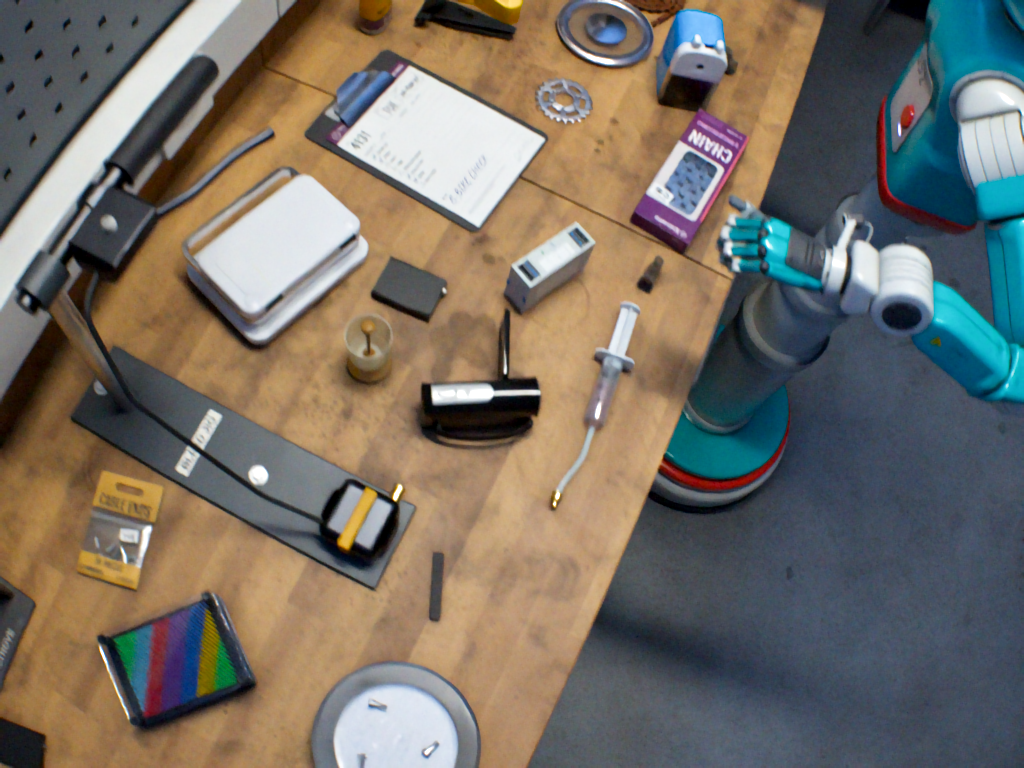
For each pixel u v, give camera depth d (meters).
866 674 1.748
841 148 2.266
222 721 0.740
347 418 0.864
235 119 0.973
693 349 0.946
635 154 1.031
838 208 1.153
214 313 0.883
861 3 2.539
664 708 1.671
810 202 2.176
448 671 0.790
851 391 1.991
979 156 0.726
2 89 0.565
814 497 1.880
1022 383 0.726
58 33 0.601
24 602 0.739
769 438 1.749
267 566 0.800
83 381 0.835
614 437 0.897
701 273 0.983
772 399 1.782
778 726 1.684
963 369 0.726
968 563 1.876
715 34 0.982
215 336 0.874
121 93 0.747
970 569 1.871
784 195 2.170
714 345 1.583
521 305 0.919
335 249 0.869
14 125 0.608
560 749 1.615
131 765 0.707
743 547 1.816
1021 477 1.983
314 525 0.815
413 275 0.916
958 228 0.954
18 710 0.702
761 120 1.084
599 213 0.993
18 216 0.687
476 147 0.997
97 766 0.700
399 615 0.802
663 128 1.052
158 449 0.817
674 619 1.740
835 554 1.839
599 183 1.007
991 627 1.825
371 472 0.848
